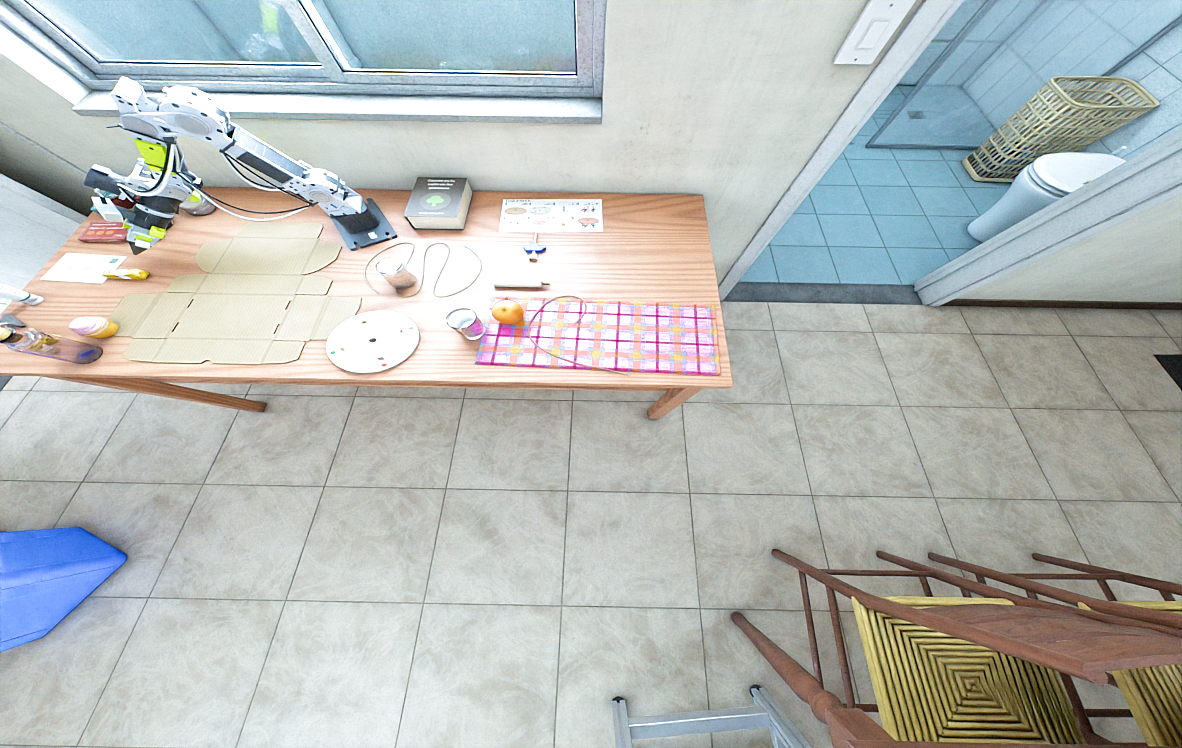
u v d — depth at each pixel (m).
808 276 1.878
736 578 1.274
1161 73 1.732
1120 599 1.252
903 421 1.533
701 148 0.949
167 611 1.223
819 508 1.378
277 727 1.095
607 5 0.660
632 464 1.448
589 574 1.277
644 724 1.004
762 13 0.667
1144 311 1.791
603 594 1.251
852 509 1.377
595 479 1.421
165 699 1.122
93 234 0.990
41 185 1.121
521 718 1.107
